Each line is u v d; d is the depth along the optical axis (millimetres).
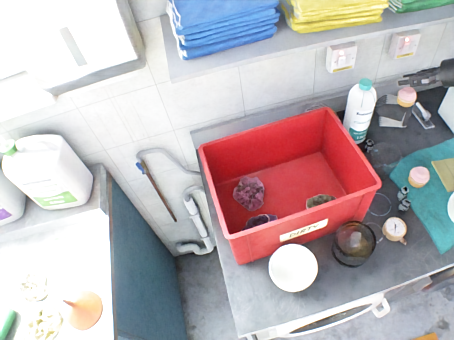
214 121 1078
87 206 997
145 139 1071
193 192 1381
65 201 963
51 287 897
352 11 570
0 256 987
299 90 1049
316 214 740
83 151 1046
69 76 681
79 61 658
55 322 818
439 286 1259
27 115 877
